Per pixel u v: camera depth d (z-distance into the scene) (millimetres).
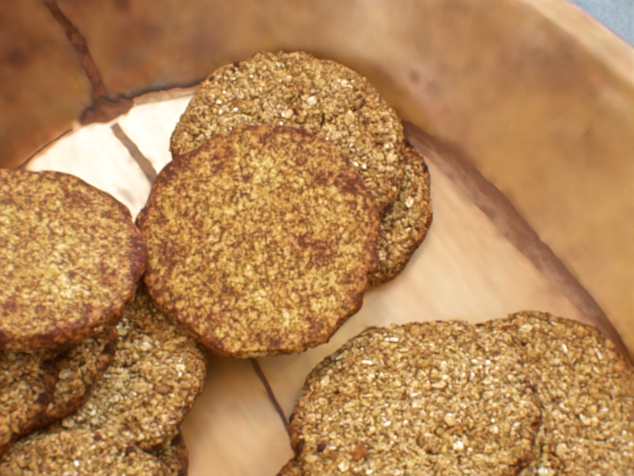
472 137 563
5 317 464
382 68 573
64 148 571
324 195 523
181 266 513
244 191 523
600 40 532
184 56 580
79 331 468
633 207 527
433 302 543
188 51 580
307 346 504
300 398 511
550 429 501
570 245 544
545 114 545
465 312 541
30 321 465
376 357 513
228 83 555
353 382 507
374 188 539
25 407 471
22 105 564
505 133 556
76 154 570
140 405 496
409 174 555
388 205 539
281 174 526
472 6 551
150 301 514
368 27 570
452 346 507
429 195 557
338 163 527
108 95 578
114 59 575
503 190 558
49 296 476
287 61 560
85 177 565
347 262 513
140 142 573
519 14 543
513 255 552
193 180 525
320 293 509
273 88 555
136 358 506
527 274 548
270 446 516
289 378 528
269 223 519
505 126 556
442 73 565
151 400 497
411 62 569
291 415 506
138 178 566
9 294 473
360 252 514
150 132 575
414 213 548
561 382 512
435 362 504
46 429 491
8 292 473
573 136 540
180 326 506
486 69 556
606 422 504
